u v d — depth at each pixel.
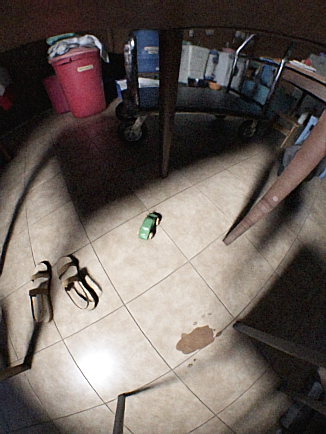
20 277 0.497
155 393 0.327
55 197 0.708
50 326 0.419
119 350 0.403
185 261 0.563
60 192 0.725
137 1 0.062
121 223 0.637
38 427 0.179
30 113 1.331
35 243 0.578
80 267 0.539
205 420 0.257
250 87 1.074
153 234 0.615
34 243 0.578
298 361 0.329
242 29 0.109
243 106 0.797
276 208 0.701
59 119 1.310
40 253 0.557
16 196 0.723
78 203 0.687
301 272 0.526
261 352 0.382
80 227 0.624
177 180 0.765
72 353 0.380
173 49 0.244
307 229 0.642
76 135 1.043
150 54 1.247
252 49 1.827
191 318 0.463
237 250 0.585
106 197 0.704
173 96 0.396
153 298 0.496
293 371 0.311
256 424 0.215
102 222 0.638
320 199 0.775
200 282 0.524
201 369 0.371
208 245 0.597
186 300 0.493
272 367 0.342
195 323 0.454
